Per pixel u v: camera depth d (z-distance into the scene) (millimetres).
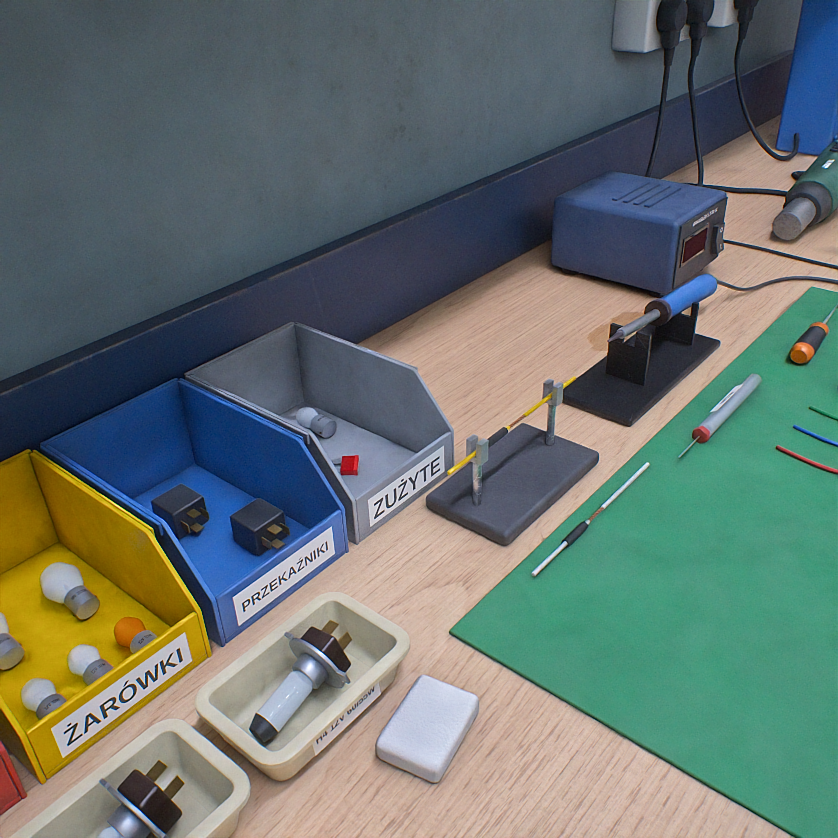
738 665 459
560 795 401
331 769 417
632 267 856
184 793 404
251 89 657
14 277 561
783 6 1425
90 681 449
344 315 771
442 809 397
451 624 495
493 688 455
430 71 807
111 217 601
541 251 981
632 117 1093
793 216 951
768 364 734
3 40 509
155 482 612
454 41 819
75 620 503
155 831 362
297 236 744
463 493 581
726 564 525
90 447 560
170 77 601
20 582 532
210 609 472
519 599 506
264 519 542
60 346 603
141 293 640
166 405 597
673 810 392
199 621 464
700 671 456
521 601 505
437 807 398
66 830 374
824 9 1172
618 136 1057
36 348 589
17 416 556
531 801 399
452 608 506
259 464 574
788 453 619
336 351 649
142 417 584
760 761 409
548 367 750
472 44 841
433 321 836
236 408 564
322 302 743
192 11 597
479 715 441
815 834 377
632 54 1090
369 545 557
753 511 568
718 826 385
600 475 613
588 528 559
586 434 658
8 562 540
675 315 755
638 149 1110
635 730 426
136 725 443
